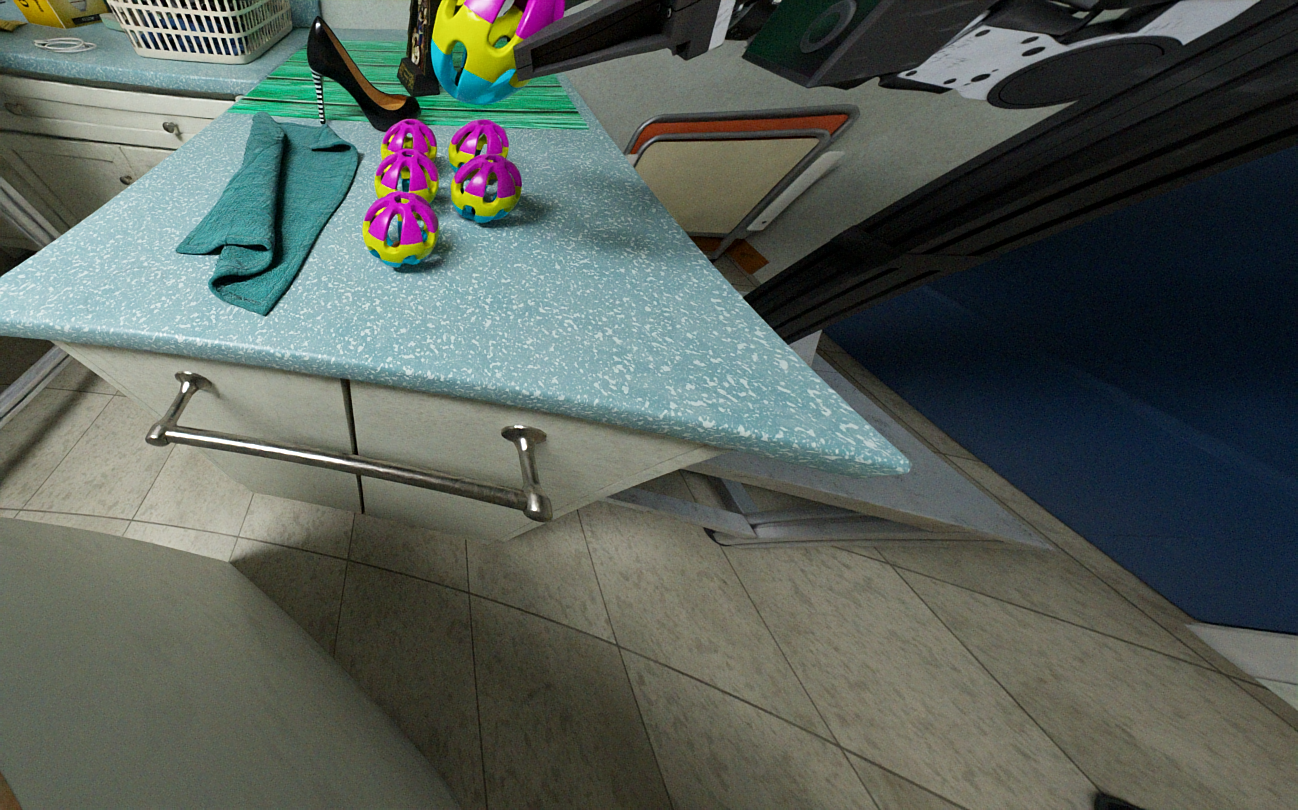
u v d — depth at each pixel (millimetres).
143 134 1048
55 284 369
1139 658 916
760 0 524
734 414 269
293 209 456
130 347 345
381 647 808
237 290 352
